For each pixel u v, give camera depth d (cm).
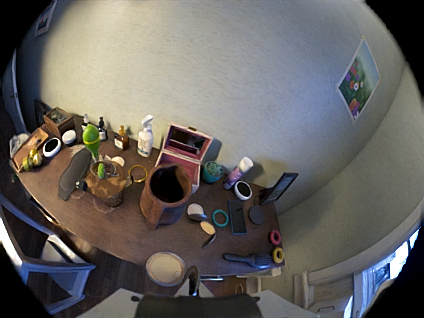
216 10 19.9
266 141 51.7
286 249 79.9
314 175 65.4
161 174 30.8
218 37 26.7
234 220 46.1
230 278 91.4
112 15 15.4
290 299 43.5
